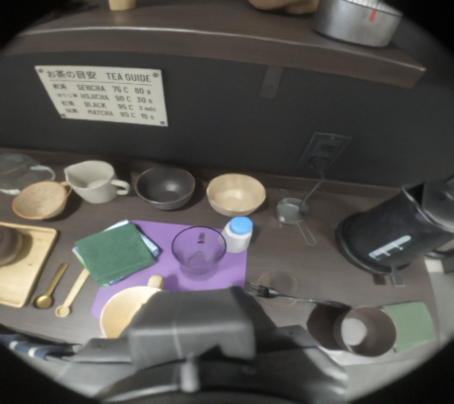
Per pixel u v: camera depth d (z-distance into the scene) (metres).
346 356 0.383
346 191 0.610
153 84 0.378
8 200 0.526
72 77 0.370
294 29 0.170
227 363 0.053
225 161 0.562
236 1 0.236
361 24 0.143
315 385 0.055
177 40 0.154
